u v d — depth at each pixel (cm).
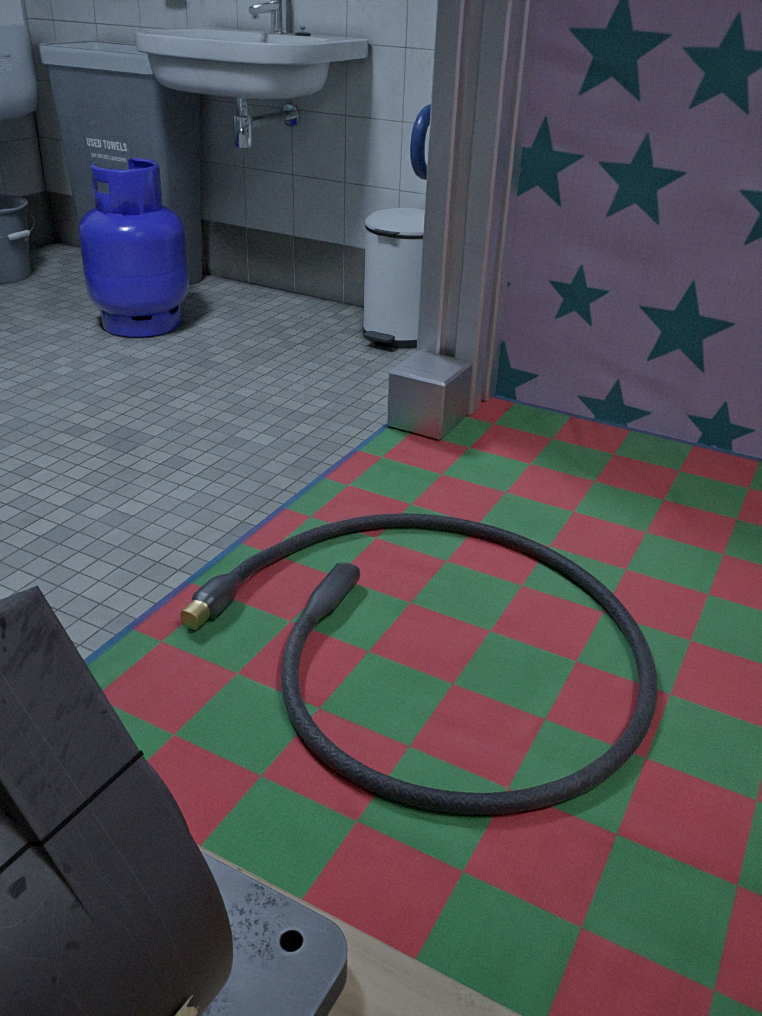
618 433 52.8
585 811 28.8
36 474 201.8
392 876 26.5
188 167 303.2
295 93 249.1
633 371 52.0
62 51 287.5
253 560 38.7
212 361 262.7
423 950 24.5
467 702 32.9
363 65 271.1
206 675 33.7
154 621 36.3
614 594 39.0
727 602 38.8
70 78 292.4
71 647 10.2
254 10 259.1
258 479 203.3
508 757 30.7
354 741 31.0
